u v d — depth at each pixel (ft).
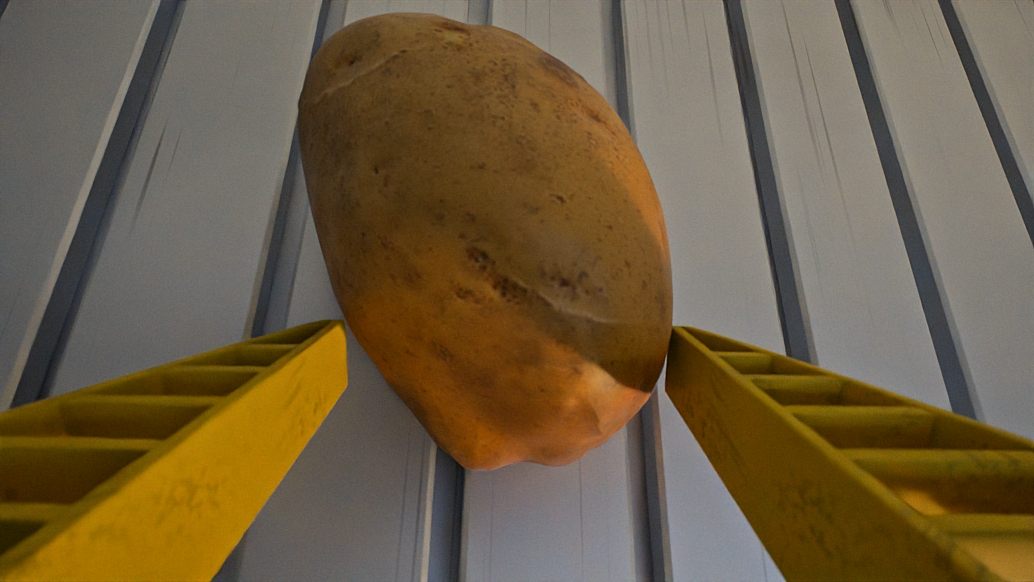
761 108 0.741
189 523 0.231
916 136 0.754
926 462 0.226
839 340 0.615
